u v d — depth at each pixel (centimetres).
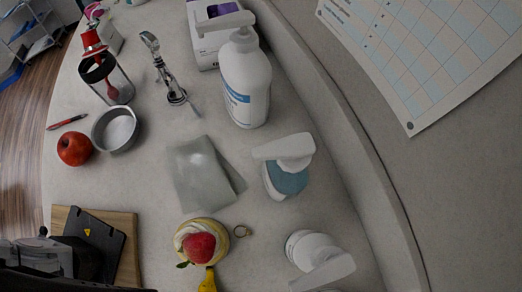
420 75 15.0
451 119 13.7
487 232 10.6
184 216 29.9
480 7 7.1
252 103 28.8
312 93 34.0
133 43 45.8
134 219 28.0
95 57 28.0
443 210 16.1
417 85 15.7
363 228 30.0
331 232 29.9
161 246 27.5
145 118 36.6
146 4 55.0
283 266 27.5
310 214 31.1
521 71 6.4
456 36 10.1
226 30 38.5
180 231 24.8
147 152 33.8
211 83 40.6
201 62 39.2
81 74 25.9
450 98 12.7
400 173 22.0
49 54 169.9
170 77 30.2
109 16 52.7
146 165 32.9
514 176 8.3
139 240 27.5
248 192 32.1
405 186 21.6
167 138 35.2
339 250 18.1
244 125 34.9
